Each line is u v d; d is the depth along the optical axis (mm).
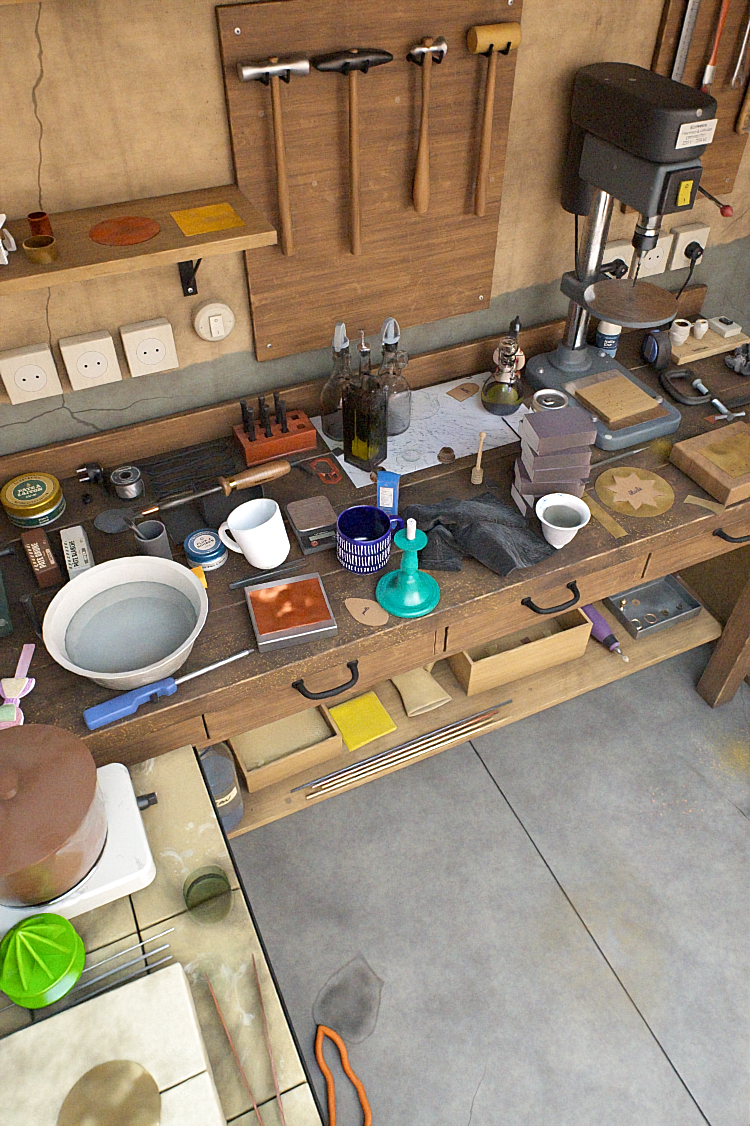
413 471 1511
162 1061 829
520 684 1927
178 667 1178
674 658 2285
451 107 1356
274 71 1170
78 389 1384
